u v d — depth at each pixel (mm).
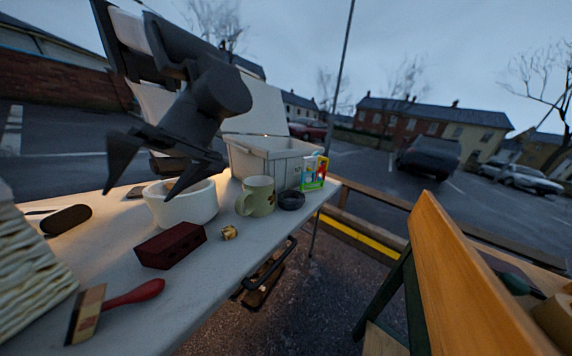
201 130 194
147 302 199
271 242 337
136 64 265
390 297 487
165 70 175
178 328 184
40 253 162
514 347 97
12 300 148
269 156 438
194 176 201
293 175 601
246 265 275
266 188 382
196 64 169
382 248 1235
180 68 175
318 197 600
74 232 266
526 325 100
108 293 199
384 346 513
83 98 4012
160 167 371
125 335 169
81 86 3933
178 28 170
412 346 246
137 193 385
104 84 4215
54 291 175
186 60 164
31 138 1832
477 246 350
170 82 310
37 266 162
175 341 179
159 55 166
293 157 558
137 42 222
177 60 176
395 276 450
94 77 4050
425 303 205
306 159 539
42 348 150
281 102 820
